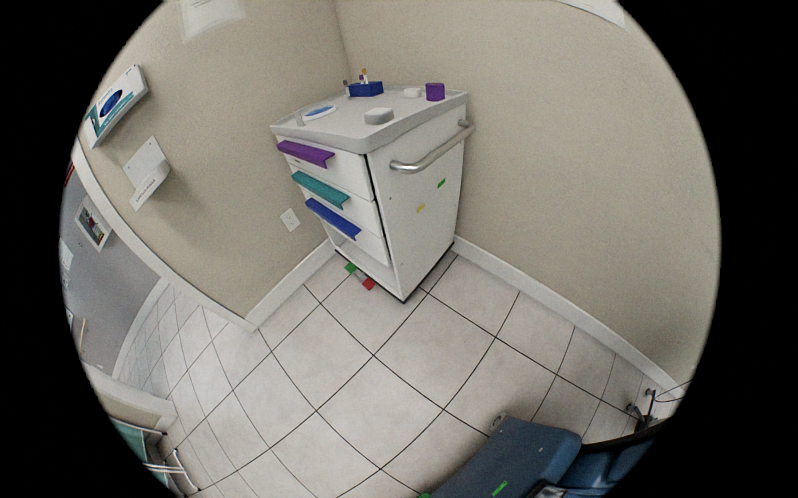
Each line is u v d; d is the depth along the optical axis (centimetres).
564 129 39.4
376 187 43.7
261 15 31.3
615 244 43.7
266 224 86.8
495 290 102.4
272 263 99.0
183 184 47.7
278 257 100.7
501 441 38.7
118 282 75.2
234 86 44.9
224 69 37.6
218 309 78.8
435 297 106.0
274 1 29.4
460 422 65.1
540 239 72.0
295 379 85.6
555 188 54.2
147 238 40.1
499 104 49.6
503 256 95.3
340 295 114.2
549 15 16.4
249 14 27.7
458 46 42.2
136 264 97.6
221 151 55.1
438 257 101.6
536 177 57.6
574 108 32.6
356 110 51.9
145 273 109.9
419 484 46.4
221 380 82.3
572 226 56.6
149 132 26.8
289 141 54.0
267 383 83.7
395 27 46.9
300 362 91.5
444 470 50.0
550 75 31.2
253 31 34.6
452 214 88.0
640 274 36.7
